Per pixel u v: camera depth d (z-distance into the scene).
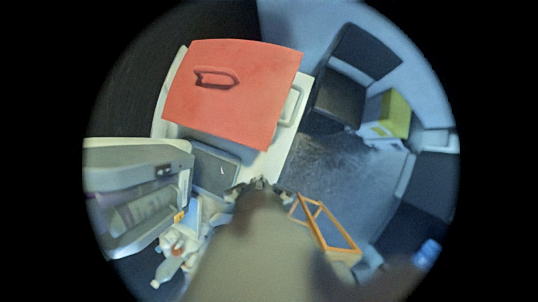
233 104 0.169
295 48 0.579
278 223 0.063
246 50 0.145
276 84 0.160
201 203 0.324
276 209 0.100
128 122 0.146
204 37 0.216
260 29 0.454
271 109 0.170
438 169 0.536
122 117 0.124
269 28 0.438
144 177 0.084
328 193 1.261
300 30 0.403
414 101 0.391
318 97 0.609
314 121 1.100
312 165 1.198
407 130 0.484
